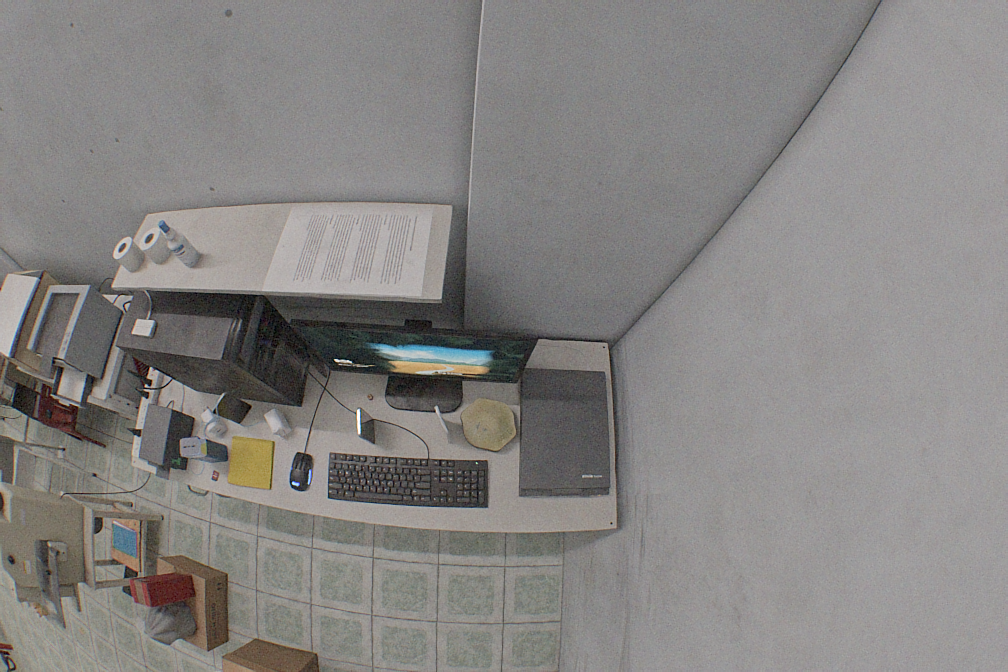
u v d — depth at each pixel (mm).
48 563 500
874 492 277
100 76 293
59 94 267
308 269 627
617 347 1224
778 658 315
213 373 746
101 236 697
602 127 493
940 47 115
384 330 722
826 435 382
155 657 923
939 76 139
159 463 762
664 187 593
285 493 907
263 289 602
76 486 1152
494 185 617
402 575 1453
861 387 332
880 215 297
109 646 814
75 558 673
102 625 874
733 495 564
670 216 660
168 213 659
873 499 275
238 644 1136
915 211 240
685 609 603
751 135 458
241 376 746
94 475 1304
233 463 904
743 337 600
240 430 962
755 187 555
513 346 780
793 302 475
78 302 699
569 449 1005
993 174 113
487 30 361
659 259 791
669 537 747
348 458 952
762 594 414
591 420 1046
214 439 936
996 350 136
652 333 977
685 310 813
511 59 399
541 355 1165
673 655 578
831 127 353
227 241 638
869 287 326
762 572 433
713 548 580
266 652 1068
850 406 347
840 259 376
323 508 907
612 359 1261
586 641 1076
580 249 776
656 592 736
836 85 318
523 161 565
